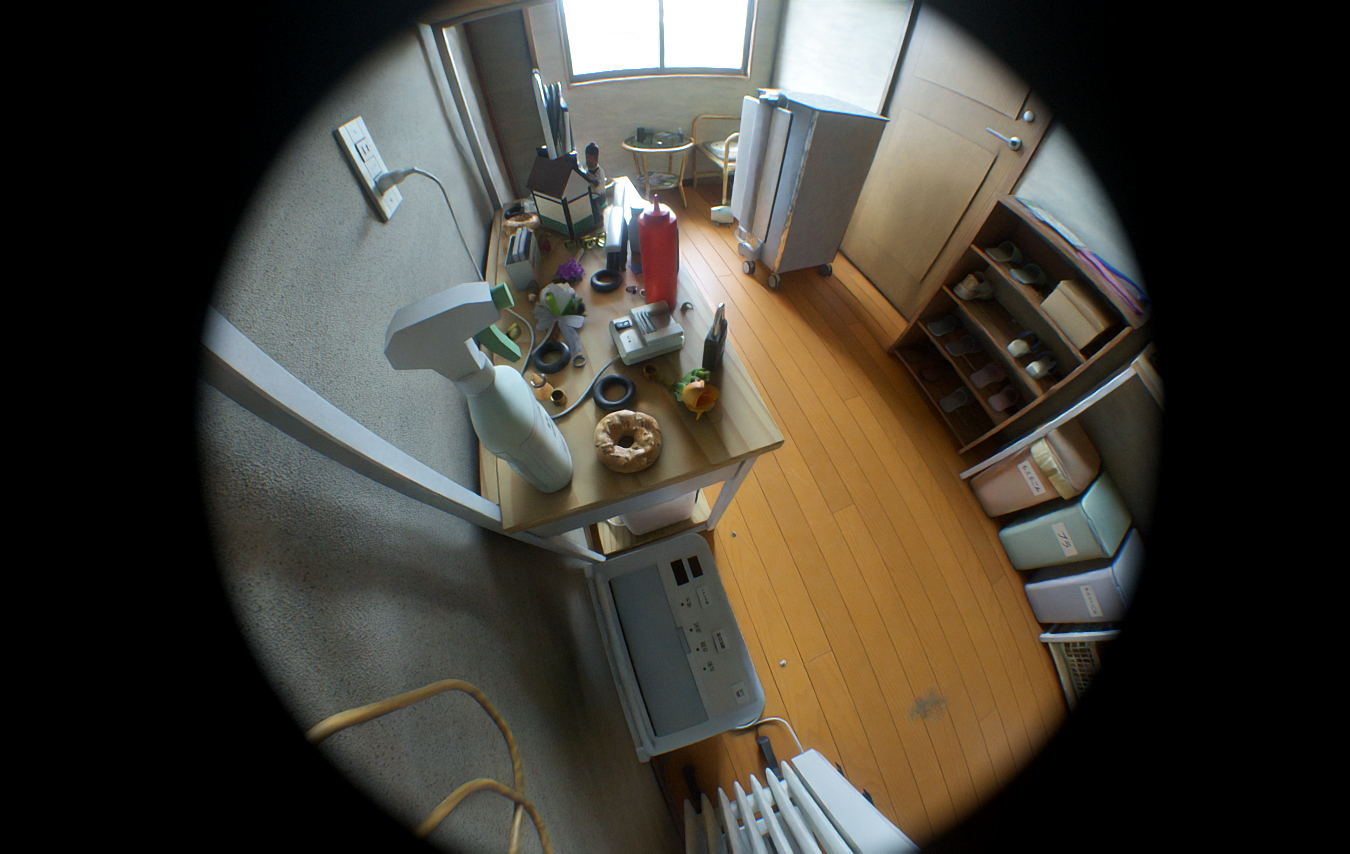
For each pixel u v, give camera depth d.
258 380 0.098
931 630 0.840
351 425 0.165
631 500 0.456
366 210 0.245
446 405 0.375
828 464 1.142
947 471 1.124
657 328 0.461
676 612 0.444
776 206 1.330
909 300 1.493
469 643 0.265
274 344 0.135
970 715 0.679
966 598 0.880
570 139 0.812
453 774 0.158
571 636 0.544
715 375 0.461
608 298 0.544
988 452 1.165
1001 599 0.863
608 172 2.019
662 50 1.423
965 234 1.062
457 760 0.170
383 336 0.267
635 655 0.408
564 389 0.447
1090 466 0.680
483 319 0.190
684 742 0.354
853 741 0.693
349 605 0.151
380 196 0.262
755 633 0.869
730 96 1.753
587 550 0.744
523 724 0.282
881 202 1.413
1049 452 0.723
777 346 1.425
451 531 0.310
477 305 0.180
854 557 0.975
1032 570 0.900
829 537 1.010
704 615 0.442
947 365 1.265
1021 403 1.001
